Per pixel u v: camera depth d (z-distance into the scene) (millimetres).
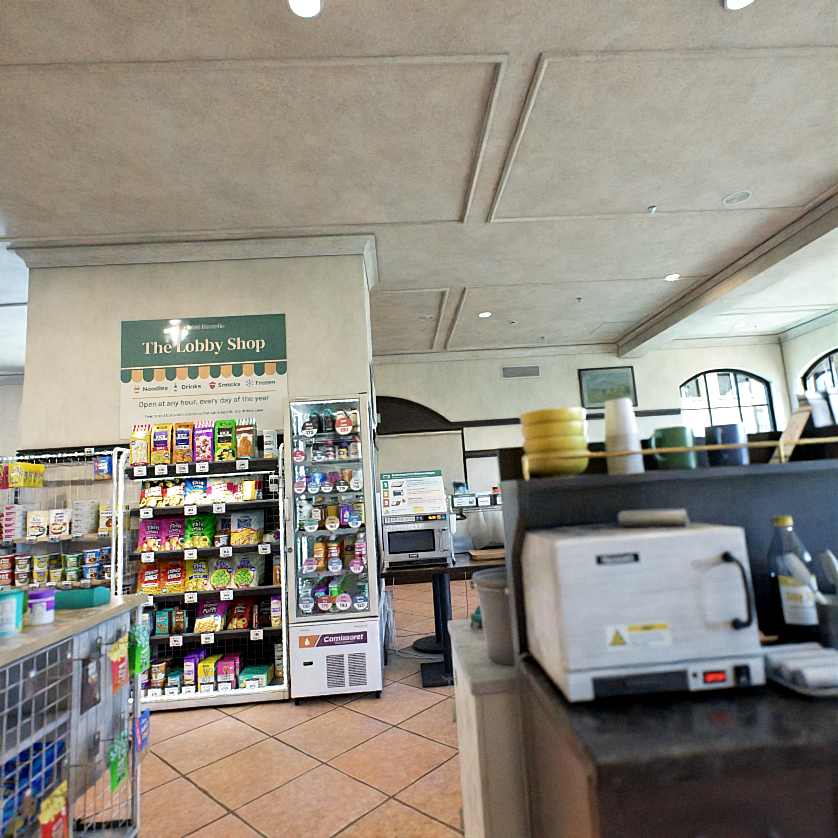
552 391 7820
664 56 2489
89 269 4010
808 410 1182
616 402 1131
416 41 2337
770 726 744
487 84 2616
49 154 2914
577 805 768
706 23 2343
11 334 5772
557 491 1206
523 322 6574
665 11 2268
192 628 3435
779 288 5939
